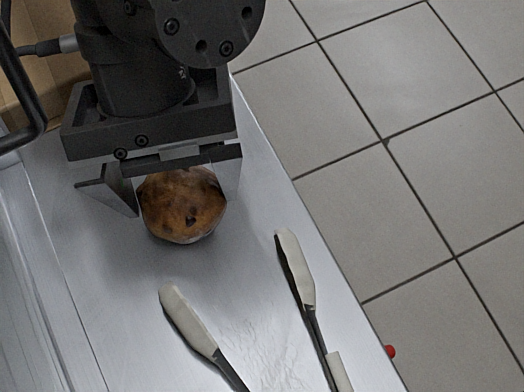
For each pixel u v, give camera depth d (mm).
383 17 1753
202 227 511
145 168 428
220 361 481
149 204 512
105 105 425
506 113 1624
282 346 507
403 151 1585
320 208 1529
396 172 1562
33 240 543
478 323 1409
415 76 1673
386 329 1410
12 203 557
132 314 520
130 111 418
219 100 421
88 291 528
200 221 507
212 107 416
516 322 1407
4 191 562
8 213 537
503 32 1728
